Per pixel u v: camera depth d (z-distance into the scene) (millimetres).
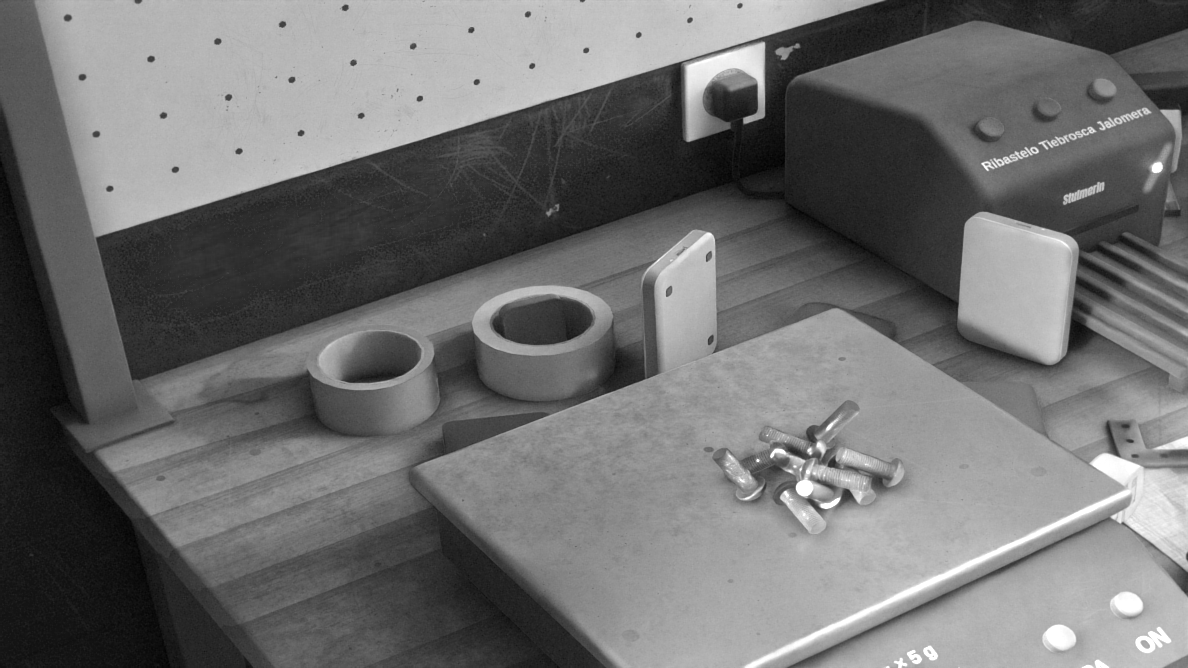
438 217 1649
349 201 1591
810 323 1427
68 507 1599
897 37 1830
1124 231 1627
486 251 1697
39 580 1622
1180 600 1225
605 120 1692
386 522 1399
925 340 1569
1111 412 1476
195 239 1531
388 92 1530
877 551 1206
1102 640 1197
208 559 1372
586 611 1170
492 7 1541
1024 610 1198
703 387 1363
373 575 1350
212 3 1409
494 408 1514
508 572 1218
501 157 1652
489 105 1589
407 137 1562
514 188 1677
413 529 1391
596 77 1633
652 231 1735
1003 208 1527
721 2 1664
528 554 1217
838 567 1194
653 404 1348
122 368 1500
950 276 1589
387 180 1601
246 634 1307
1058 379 1516
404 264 1656
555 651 1233
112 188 1443
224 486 1443
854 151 1631
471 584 1338
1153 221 1641
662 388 1364
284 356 1588
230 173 1491
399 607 1321
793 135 1696
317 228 1588
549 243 1724
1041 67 1609
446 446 1446
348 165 1573
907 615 1187
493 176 1658
